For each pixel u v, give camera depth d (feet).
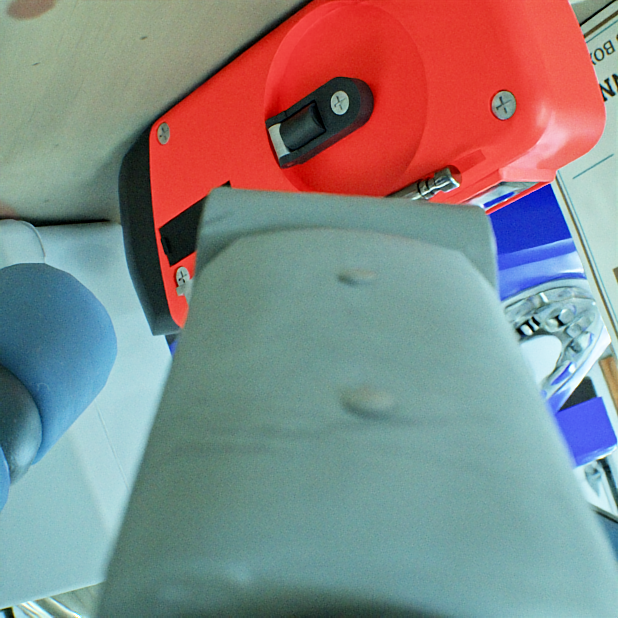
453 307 0.185
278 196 0.248
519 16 0.565
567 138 0.591
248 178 0.704
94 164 0.827
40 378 0.420
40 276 0.459
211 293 0.195
